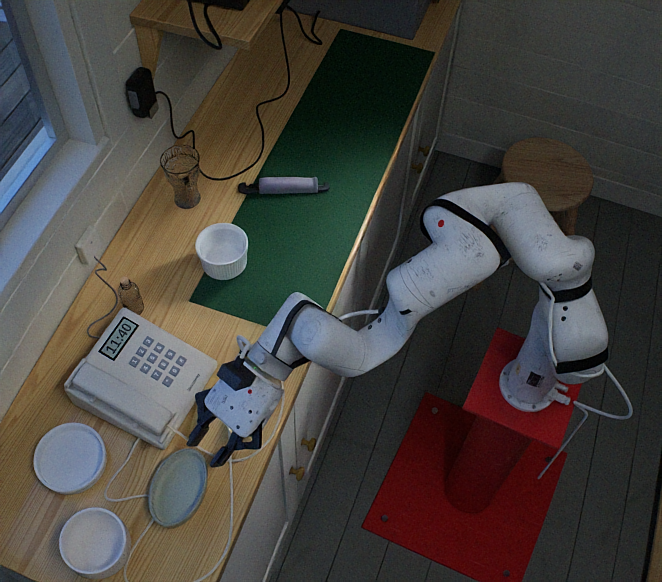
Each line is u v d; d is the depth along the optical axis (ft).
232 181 5.333
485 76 8.425
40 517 3.990
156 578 3.843
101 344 4.329
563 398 5.063
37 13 3.685
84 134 4.414
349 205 5.233
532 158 7.582
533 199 3.697
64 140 4.441
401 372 7.865
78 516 3.812
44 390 4.409
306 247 5.027
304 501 7.089
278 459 5.142
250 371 3.788
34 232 4.108
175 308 4.750
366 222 5.171
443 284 3.519
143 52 4.577
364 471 7.270
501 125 8.932
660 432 7.556
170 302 4.773
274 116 5.699
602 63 7.721
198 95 5.692
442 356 7.981
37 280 4.206
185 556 3.914
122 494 4.085
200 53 5.479
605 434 7.534
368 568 6.758
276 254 4.989
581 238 3.688
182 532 3.985
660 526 6.679
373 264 6.945
